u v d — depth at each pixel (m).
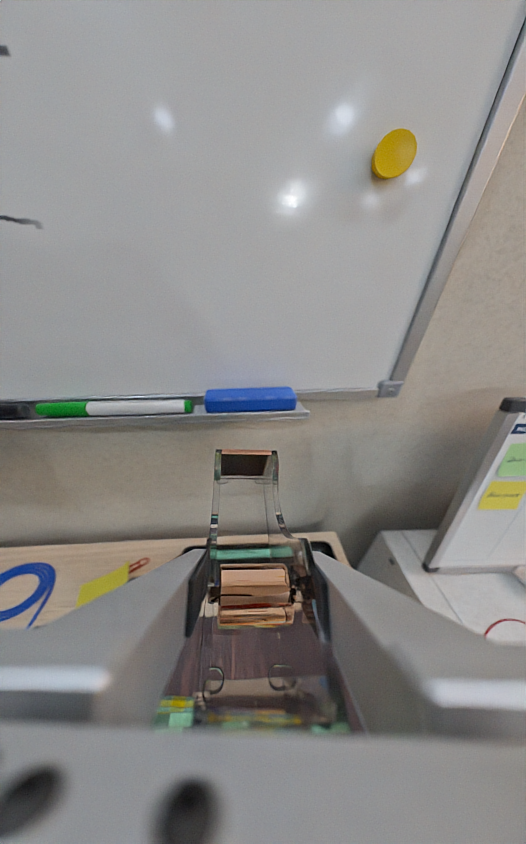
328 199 0.172
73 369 0.241
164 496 0.392
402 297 0.214
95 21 0.126
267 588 0.097
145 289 0.201
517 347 0.261
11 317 0.210
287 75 0.139
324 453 0.347
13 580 0.365
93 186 0.163
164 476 0.362
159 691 0.057
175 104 0.143
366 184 0.168
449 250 0.191
